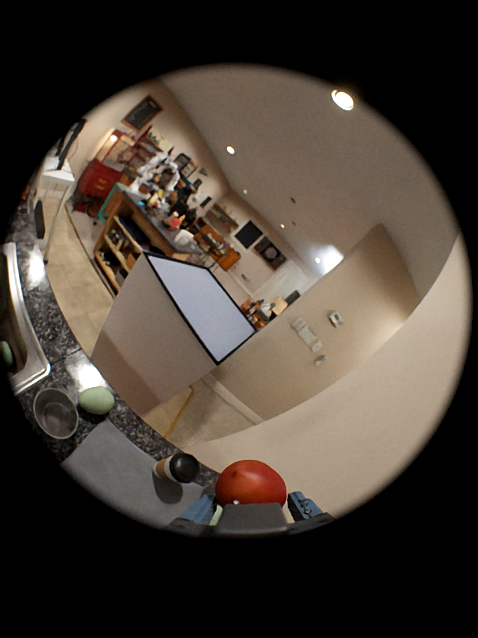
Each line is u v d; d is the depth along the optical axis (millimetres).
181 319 580
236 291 5469
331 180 1229
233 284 5808
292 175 1758
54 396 168
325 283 1299
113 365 799
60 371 212
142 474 192
